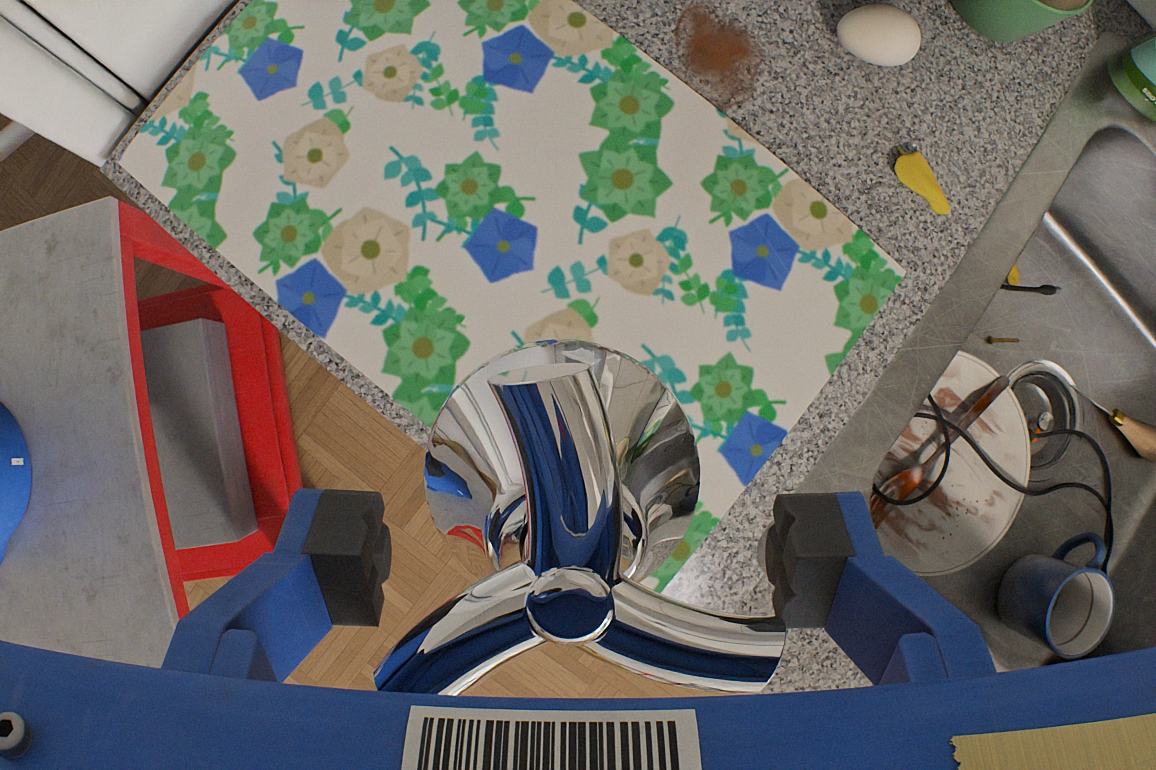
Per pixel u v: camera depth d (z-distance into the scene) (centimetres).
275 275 47.2
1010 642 71.8
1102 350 72.1
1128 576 69.7
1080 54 52.2
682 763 8.8
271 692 9.4
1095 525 72.4
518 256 48.4
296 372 135.1
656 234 49.1
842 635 13.3
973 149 51.3
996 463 70.4
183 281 132.9
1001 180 51.6
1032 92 51.8
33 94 35.9
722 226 49.5
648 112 48.9
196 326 102.6
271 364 114.8
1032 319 71.3
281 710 9.1
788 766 8.7
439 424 17.7
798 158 50.2
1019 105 51.7
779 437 50.1
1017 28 47.4
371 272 47.7
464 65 47.9
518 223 48.4
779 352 49.9
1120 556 72.0
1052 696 9.2
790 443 50.5
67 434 63.5
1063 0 46.6
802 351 50.1
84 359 63.5
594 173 48.7
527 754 8.8
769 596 50.6
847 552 12.7
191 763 8.4
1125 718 8.8
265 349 114.7
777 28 49.9
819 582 13.0
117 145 47.7
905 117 50.8
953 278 51.2
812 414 50.6
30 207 129.2
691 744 9.0
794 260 49.9
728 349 49.7
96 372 63.7
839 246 50.2
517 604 12.2
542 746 8.9
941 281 51.2
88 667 9.3
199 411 102.9
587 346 17.7
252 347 113.2
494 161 48.2
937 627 11.3
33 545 63.3
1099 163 59.6
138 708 8.9
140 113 49.5
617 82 48.7
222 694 9.3
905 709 9.3
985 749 8.7
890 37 46.6
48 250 62.9
